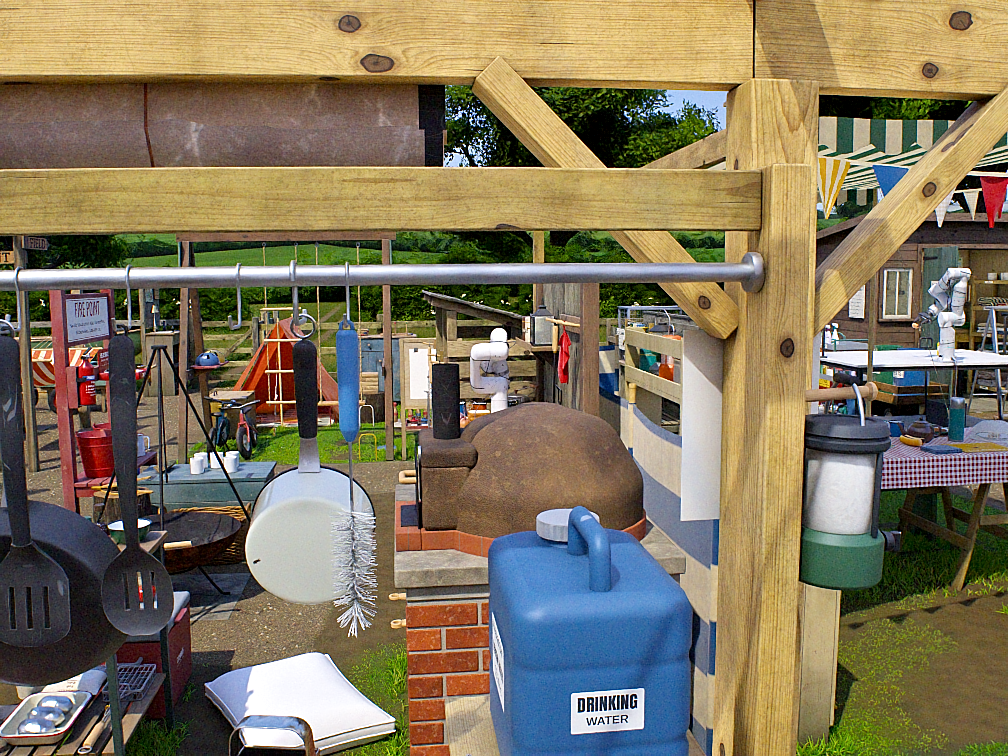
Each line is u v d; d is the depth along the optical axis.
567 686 0.856
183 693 3.430
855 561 0.948
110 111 1.117
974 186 20.830
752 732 0.988
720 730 1.280
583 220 0.912
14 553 0.850
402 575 2.522
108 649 0.997
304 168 0.872
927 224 10.041
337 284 0.894
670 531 3.062
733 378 1.209
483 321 11.937
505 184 0.898
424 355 8.027
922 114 18.466
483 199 0.897
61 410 5.117
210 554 4.287
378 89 1.156
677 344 3.149
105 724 2.707
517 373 4.997
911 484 4.262
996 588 4.477
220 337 13.483
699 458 1.265
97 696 2.895
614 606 0.858
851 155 3.713
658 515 3.200
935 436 4.660
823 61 1.172
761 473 0.955
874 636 3.915
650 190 0.917
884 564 4.859
